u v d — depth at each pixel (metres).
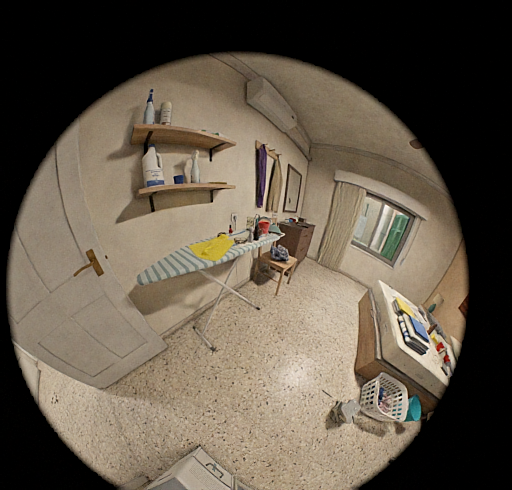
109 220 0.398
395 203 0.759
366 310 1.149
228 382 0.838
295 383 0.803
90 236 0.291
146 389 0.678
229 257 0.631
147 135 0.225
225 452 0.390
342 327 1.205
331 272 2.267
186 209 0.736
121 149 0.222
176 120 0.282
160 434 0.416
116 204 0.387
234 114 0.422
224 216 1.015
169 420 0.528
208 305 1.439
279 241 1.837
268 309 1.475
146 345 0.817
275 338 1.169
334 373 0.803
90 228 0.277
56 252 0.167
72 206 0.159
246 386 0.814
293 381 0.819
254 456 0.363
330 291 1.761
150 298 0.837
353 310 1.411
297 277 2.041
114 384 0.602
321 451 0.290
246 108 0.409
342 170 1.147
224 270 1.384
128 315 0.614
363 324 1.076
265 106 0.396
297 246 1.659
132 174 0.359
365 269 1.789
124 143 0.209
